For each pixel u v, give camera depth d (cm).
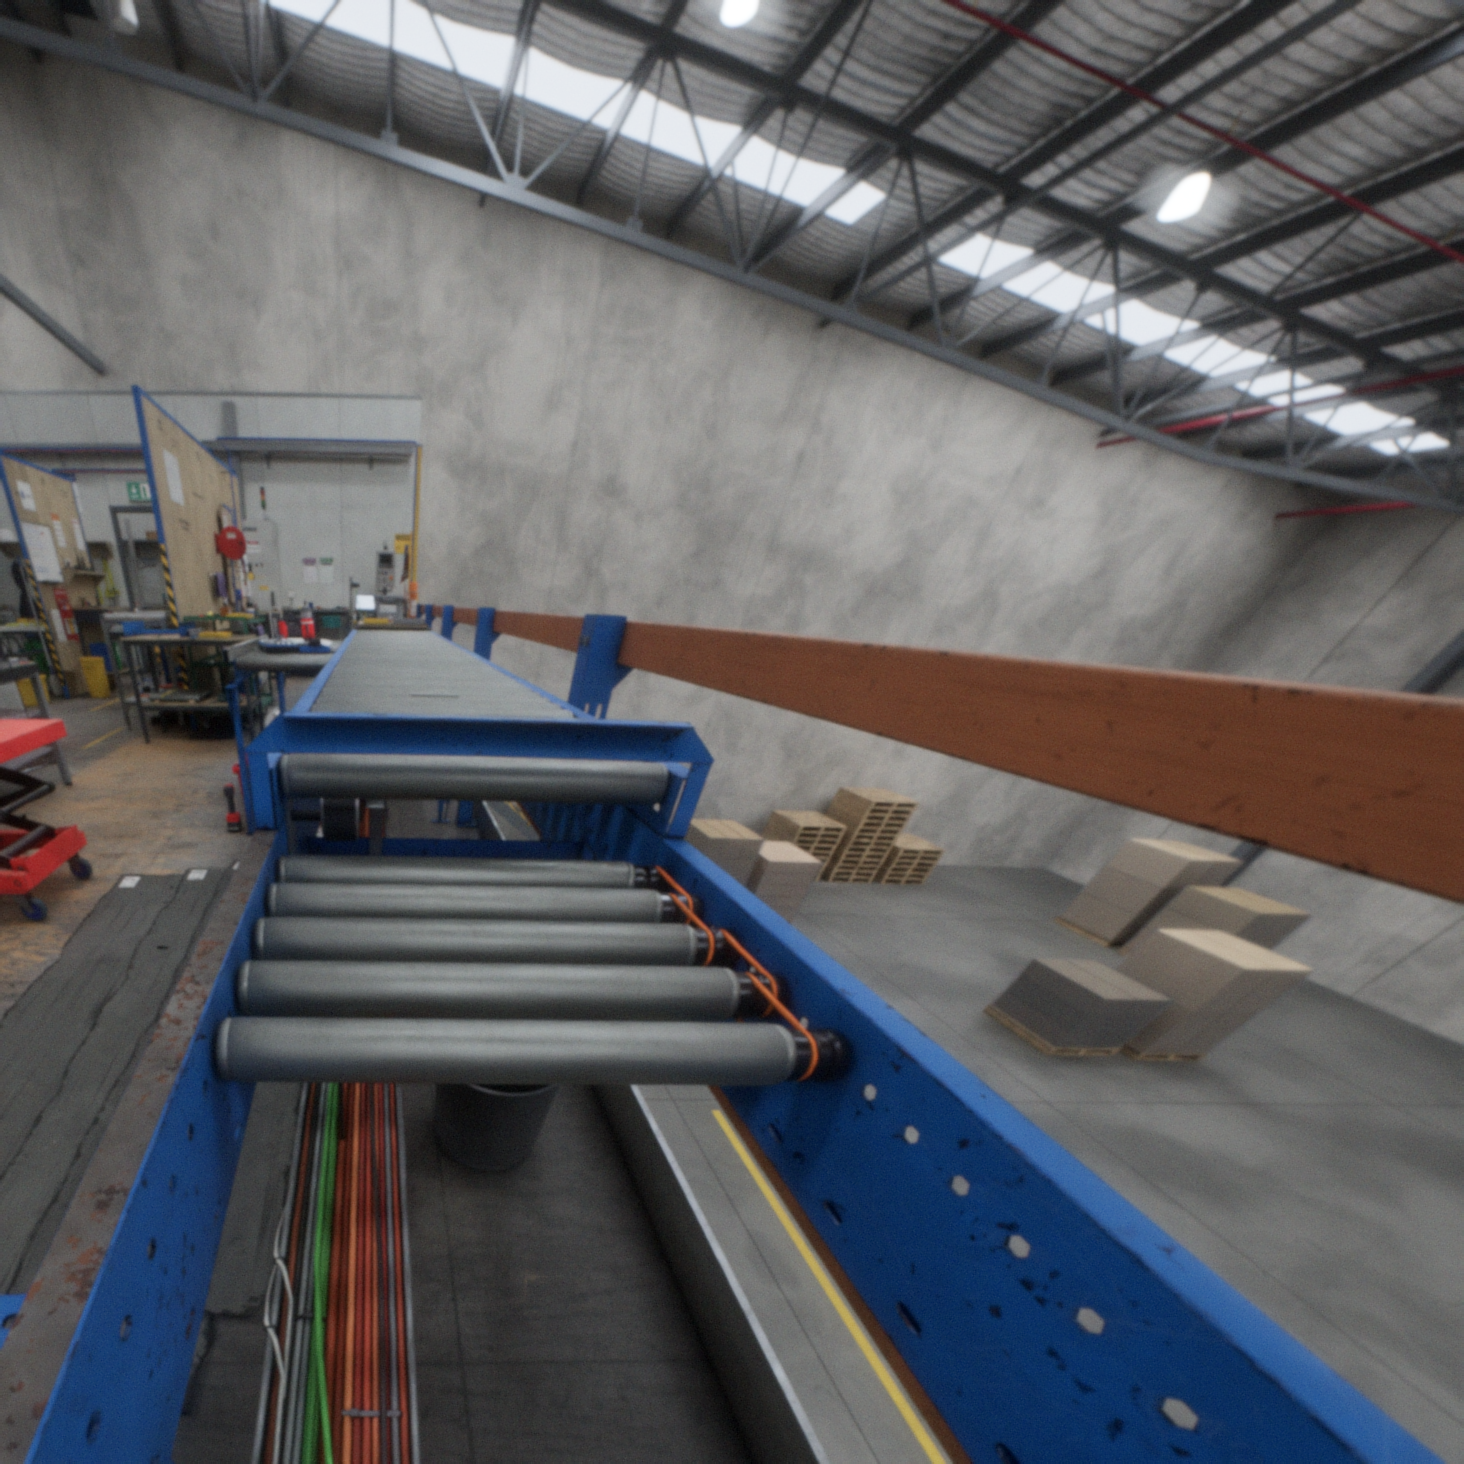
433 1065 39.9
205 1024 38.5
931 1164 34.8
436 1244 110.2
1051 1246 28.3
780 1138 51.4
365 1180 74.8
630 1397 89.2
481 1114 111.4
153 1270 29.3
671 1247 106.7
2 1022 163.1
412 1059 39.7
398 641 256.5
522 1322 98.5
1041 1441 28.5
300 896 58.5
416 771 65.3
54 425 716.1
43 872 209.2
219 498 572.8
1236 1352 21.9
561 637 157.7
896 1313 37.0
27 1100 138.4
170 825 303.2
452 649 219.0
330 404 707.6
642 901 59.1
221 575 558.1
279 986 45.8
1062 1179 28.3
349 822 72.2
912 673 53.9
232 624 628.9
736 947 51.7
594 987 46.2
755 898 55.1
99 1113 134.5
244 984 45.8
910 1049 36.6
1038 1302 28.8
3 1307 30.9
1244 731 32.6
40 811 322.0
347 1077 40.6
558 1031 40.3
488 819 279.8
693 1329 97.7
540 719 58.2
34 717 388.2
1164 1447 23.9
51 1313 22.2
